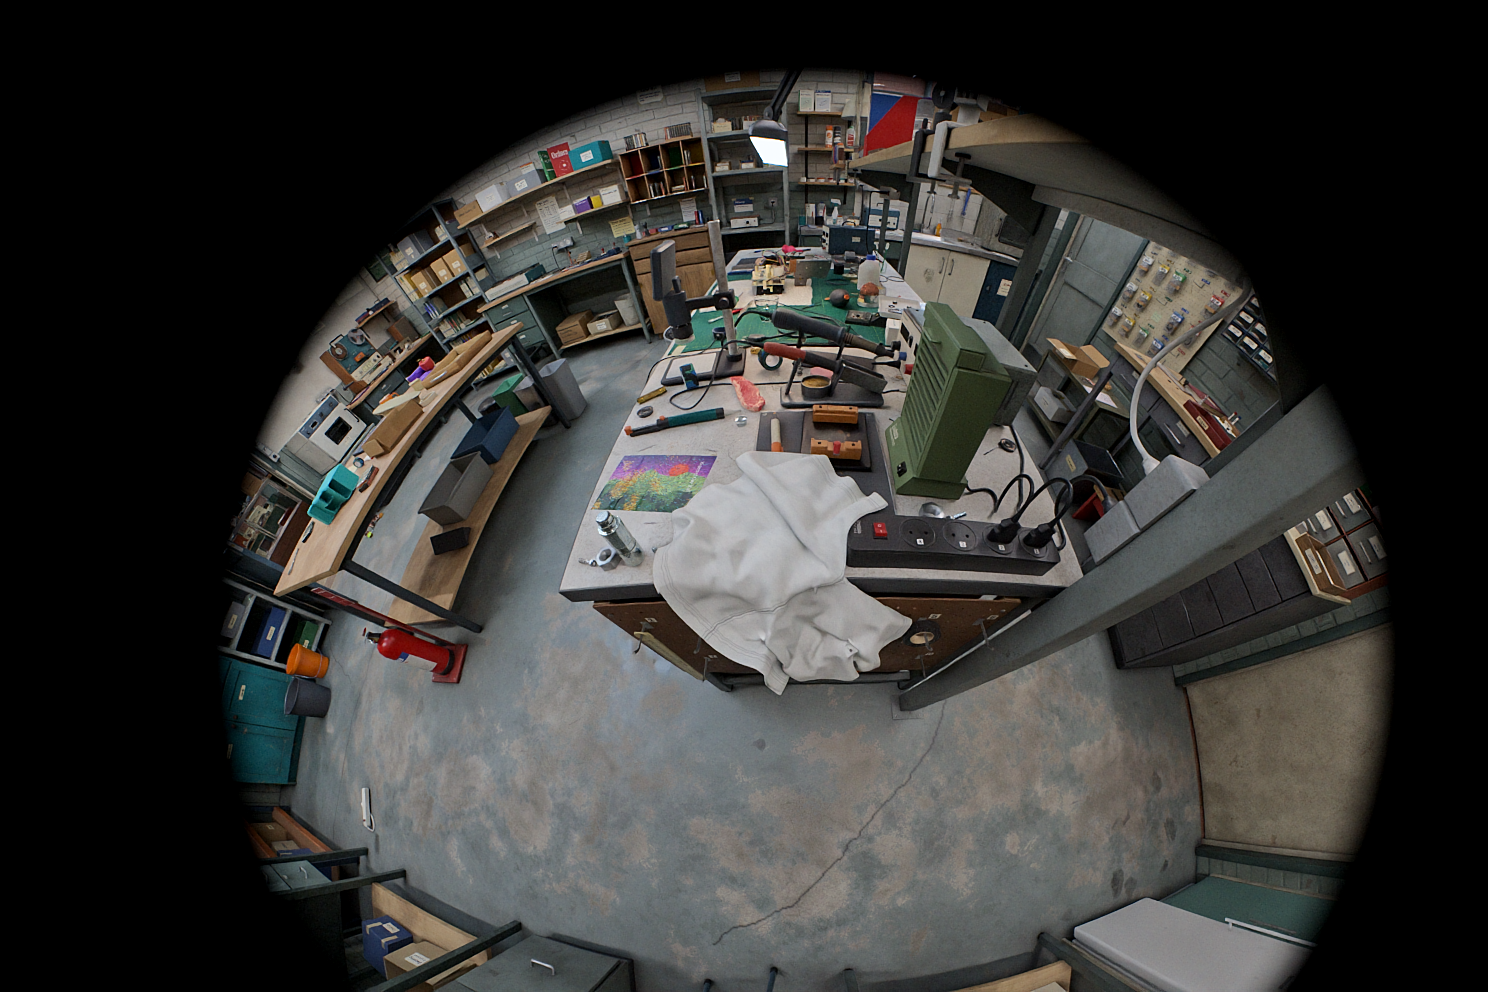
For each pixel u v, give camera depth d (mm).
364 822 877
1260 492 110
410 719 1117
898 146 214
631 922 914
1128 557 254
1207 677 999
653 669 1218
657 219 1384
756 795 1079
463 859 928
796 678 500
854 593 391
